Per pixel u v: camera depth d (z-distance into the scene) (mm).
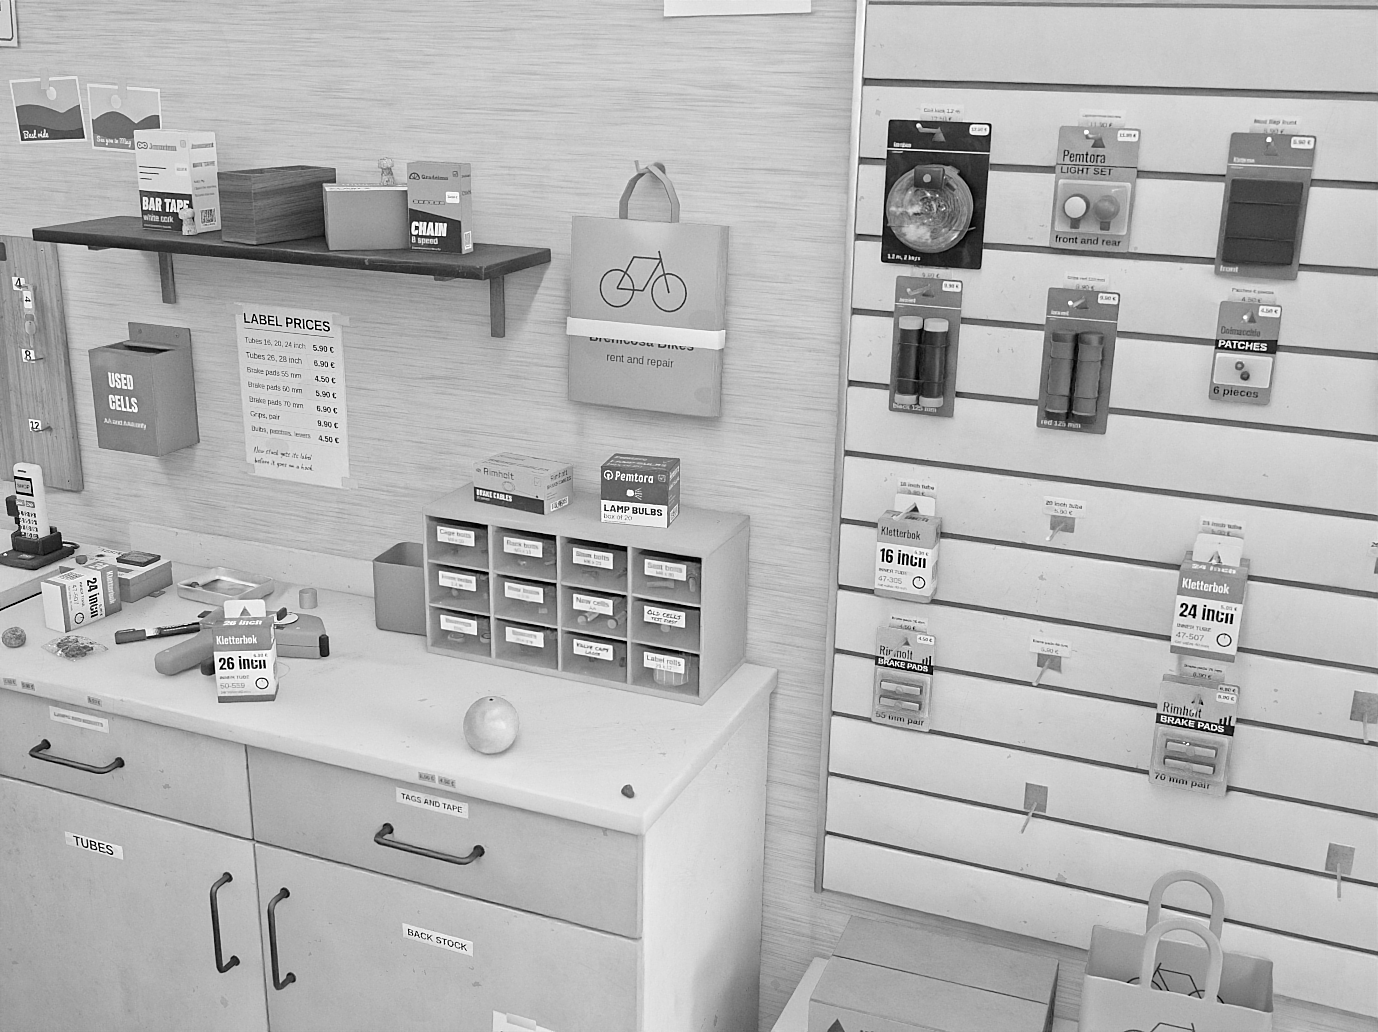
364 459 2491
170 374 2524
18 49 2534
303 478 2549
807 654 2270
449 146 2267
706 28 2062
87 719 2210
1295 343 1853
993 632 2112
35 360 2666
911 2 1927
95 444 2715
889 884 2291
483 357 2347
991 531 2072
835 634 2209
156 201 2357
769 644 2291
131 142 2494
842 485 2141
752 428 2202
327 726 2071
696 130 2108
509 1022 2052
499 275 2116
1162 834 2098
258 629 2108
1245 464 1916
